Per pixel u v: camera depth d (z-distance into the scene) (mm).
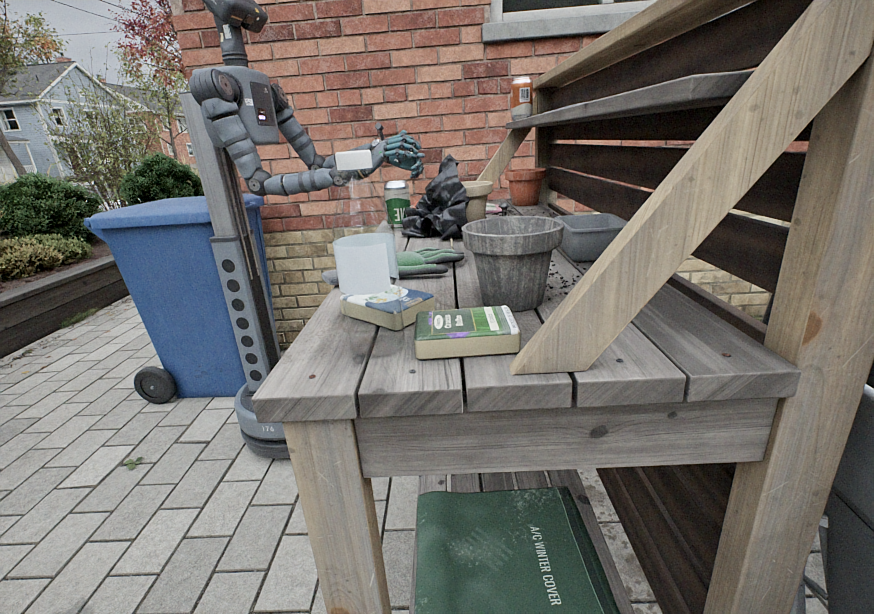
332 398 403
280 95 1520
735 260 531
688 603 695
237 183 1509
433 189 1068
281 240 2385
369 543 485
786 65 313
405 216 1112
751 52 483
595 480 1467
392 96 2116
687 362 410
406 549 1270
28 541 1394
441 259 749
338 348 492
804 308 382
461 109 2131
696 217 353
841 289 369
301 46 2045
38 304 3073
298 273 2451
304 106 2139
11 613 1171
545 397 400
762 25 465
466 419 433
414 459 452
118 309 3544
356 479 452
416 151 1202
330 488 457
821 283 367
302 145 1623
